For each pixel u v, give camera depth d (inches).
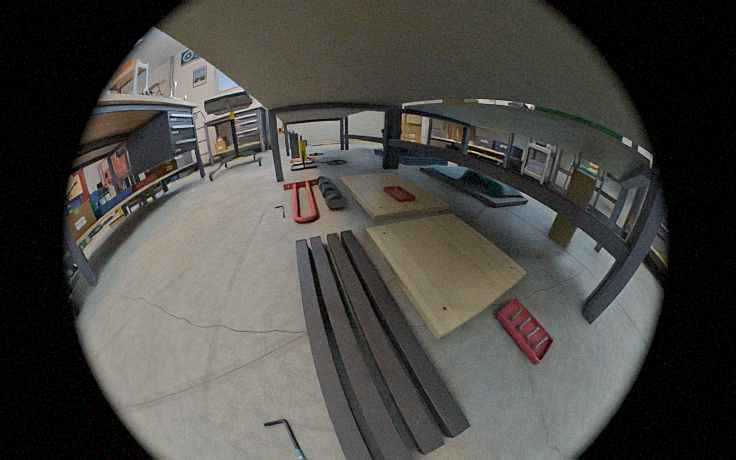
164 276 10.87
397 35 4.89
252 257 14.39
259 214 21.55
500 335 8.36
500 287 10.82
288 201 24.85
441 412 4.84
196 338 7.25
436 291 10.96
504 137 81.43
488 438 3.53
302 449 3.85
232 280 11.92
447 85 12.10
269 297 11.03
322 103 26.97
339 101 26.27
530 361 6.30
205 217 21.74
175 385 4.09
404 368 7.57
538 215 25.11
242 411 4.70
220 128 91.46
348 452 3.59
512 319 8.77
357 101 26.86
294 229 18.33
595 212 37.48
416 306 10.55
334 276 13.00
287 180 34.74
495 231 18.88
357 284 11.16
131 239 16.28
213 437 2.80
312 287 10.82
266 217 20.76
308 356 7.99
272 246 15.81
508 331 8.33
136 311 6.50
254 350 7.75
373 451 4.05
